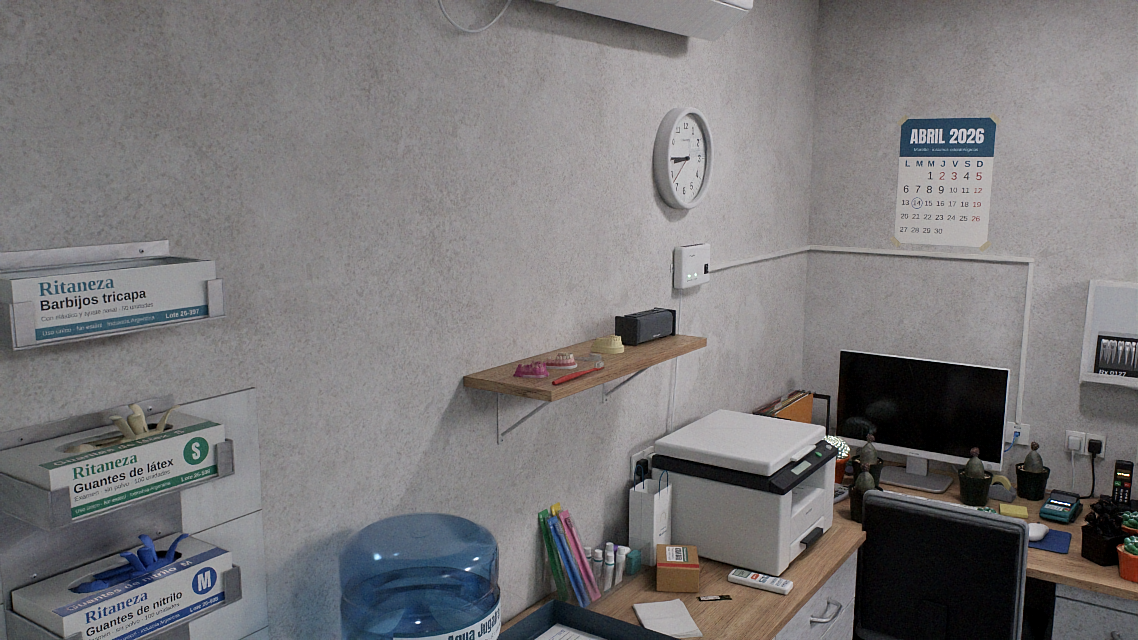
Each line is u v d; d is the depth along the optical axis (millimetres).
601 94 2227
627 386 2464
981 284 3144
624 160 2342
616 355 2108
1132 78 2828
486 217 1920
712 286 2829
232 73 1399
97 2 1224
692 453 2402
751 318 3097
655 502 2360
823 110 3362
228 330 1437
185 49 1333
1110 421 2985
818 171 3402
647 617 2107
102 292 1143
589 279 2262
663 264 2562
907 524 2583
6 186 1154
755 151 2993
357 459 1687
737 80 2833
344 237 1611
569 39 2099
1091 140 2909
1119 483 2857
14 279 1063
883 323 3345
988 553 2476
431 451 1850
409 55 1696
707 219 2757
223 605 1304
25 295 1069
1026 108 2998
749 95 2915
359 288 1651
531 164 2028
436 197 1791
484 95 1878
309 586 1622
